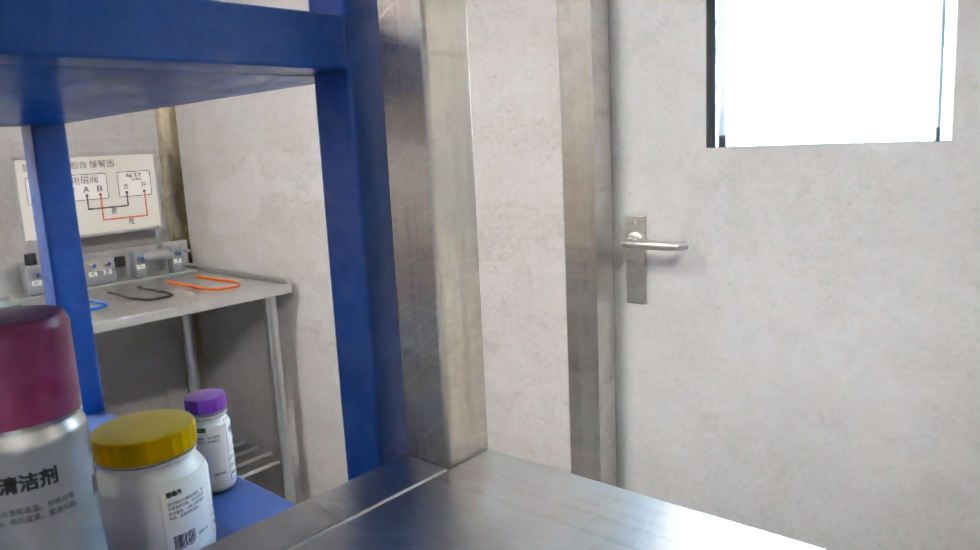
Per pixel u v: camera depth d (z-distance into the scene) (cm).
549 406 164.2
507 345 169.5
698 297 143.0
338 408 217.5
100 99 51.0
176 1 33.4
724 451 144.6
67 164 78.4
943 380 117.0
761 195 131.8
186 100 56.2
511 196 161.7
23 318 37.2
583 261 151.3
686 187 141.0
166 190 258.0
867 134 119.2
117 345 249.4
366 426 45.4
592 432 156.8
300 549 33.1
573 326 155.6
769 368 135.9
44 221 77.2
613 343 156.7
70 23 30.1
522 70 154.3
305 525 35.3
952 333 115.1
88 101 52.0
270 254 228.1
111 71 35.8
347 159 42.5
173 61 33.7
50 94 45.3
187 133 250.1
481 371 42.4
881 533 127.1
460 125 39.5
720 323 140.9
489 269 169.4
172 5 33.3
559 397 161.9
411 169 39.1
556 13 146.6
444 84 38.4
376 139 43.0
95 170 231.5
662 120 142.0
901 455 123.0
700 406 146.5
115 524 47.4
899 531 125.1
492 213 166.1
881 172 118.2
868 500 127.7
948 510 119.4
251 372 247.3
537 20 149.8
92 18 30.8
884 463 125.0
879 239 120.1
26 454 36.5
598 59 144.2
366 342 44.0
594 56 143.0
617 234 152.7
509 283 166.1
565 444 162.9
